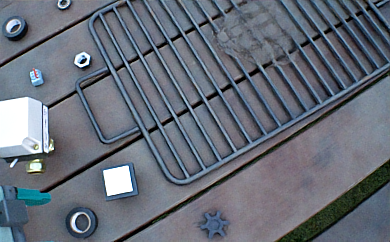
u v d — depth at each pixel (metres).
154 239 0.584
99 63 0.679
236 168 0.622
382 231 0.880
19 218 0.413
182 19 0.709
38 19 0.709
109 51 0.687
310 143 0.634
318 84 0.669
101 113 0.648
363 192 1.343
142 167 0.620
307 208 0.600
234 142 0.635
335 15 0.717
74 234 0.567
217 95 0.663
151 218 0.595
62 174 0.614
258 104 0.656
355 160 0.625
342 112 0.652
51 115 0.647
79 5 0.719
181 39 0.695
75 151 0.627
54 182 0.611
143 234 0.586
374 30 0.709
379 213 0.895
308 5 0.723
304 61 0.684
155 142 0.634
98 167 0.619
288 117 0.649
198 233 0.587
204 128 0.642
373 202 0.904
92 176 0.615
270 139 0.637
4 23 0.687
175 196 0.606
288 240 1.290
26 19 0.710
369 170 0.620
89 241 0.581
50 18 0.710
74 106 0.652
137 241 0.582
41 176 0.613
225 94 0.662
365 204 0.903
